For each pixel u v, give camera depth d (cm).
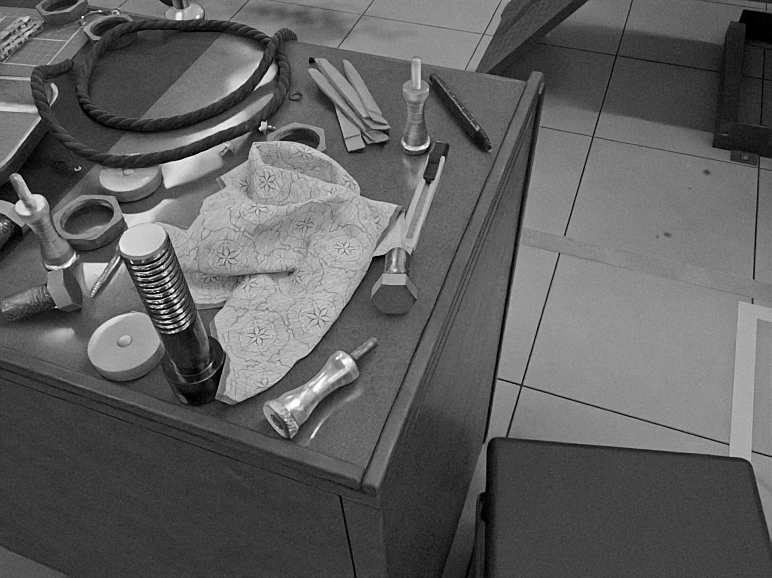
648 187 188.6
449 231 55.9
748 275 167.4
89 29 75.7
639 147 199.6
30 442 60.7
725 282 166.2
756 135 191.0
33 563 128.6
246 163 59.6
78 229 57.5
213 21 76.6
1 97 66.5
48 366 47.7
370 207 56.0
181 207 58.8
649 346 155.2
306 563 57.8
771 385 147.7
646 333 157.5
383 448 42.9
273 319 49.5
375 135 63.2
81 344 49.8
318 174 58.5
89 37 75.0
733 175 190.6
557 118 209.6
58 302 50.0
